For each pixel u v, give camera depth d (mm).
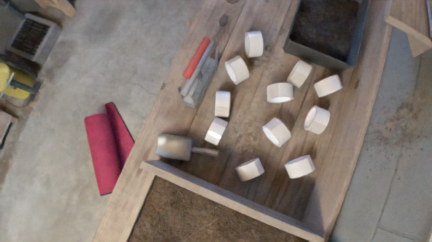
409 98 546
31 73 1662
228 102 785
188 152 852
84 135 1731
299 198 832
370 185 575
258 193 835
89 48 1826
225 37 916
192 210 768
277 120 789
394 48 690
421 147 452
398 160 510
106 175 1509
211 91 887
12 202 1661
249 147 857
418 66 546
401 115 556
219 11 932
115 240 814
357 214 577
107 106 1753
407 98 554
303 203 829
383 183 530
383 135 599
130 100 1765
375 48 766
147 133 866
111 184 1507
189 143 852
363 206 568
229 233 704
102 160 1521
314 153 853
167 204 790
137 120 1744
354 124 730
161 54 1814
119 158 1701
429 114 459
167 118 873
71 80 1790
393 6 435
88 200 1666
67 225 1640
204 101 881
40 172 1693
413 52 559
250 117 872
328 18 889
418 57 556
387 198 496
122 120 1737
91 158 1707
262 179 842
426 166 420
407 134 511
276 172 848
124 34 1839
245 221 706
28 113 1755
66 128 1738
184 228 772
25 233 1629
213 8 934
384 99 657
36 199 1665
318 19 893
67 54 1821
